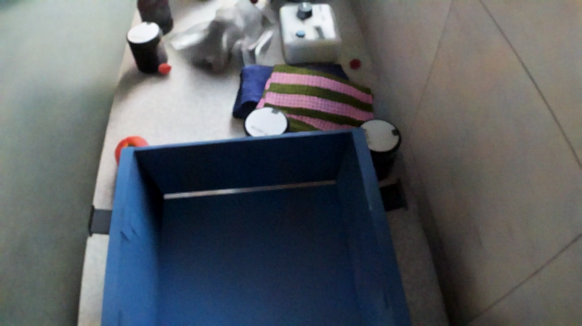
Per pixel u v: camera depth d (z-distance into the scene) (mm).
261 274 576
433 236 588
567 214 292
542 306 326
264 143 568
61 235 1538
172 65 831
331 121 720
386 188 532
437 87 529
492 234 417
